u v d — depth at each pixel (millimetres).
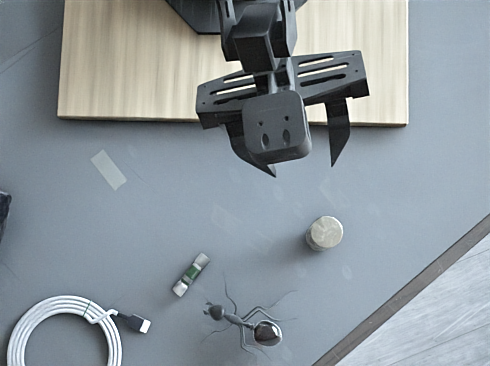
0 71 808
